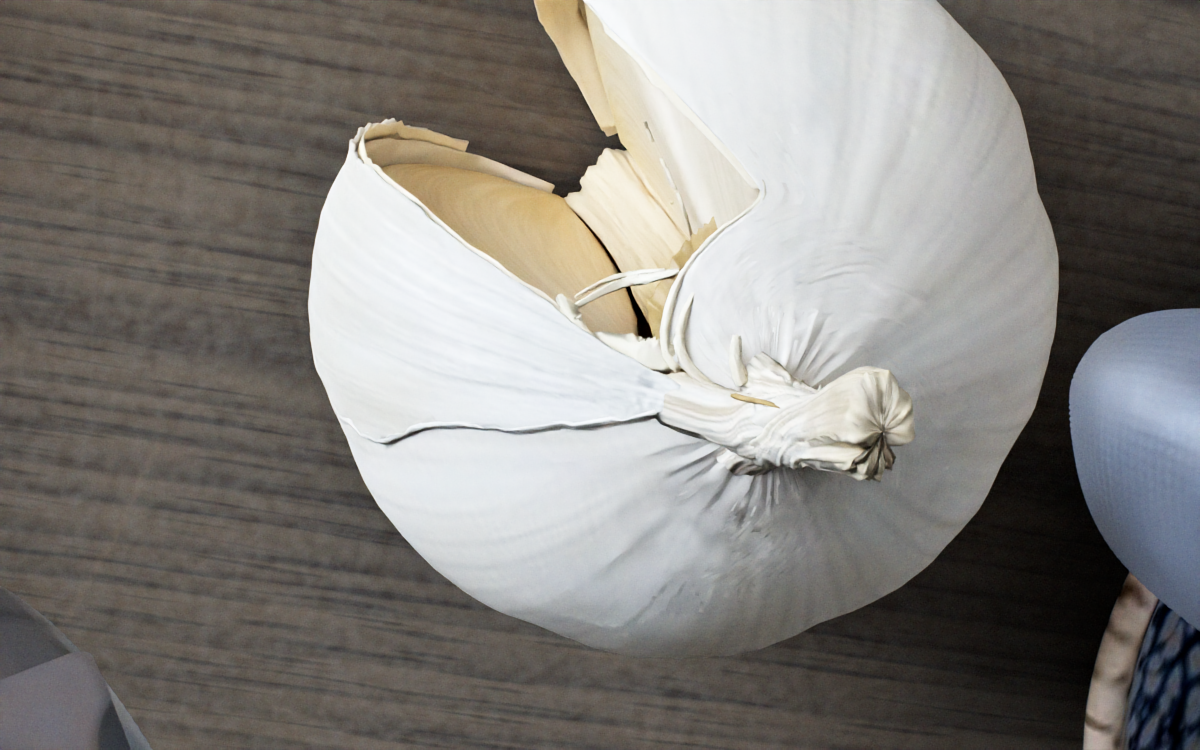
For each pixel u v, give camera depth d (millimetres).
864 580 213
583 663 254
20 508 237
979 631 261
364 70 228
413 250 201
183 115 226
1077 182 245
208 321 234
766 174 198
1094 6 239
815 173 198
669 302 196
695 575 206
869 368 177
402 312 202
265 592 244
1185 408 179
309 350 236
